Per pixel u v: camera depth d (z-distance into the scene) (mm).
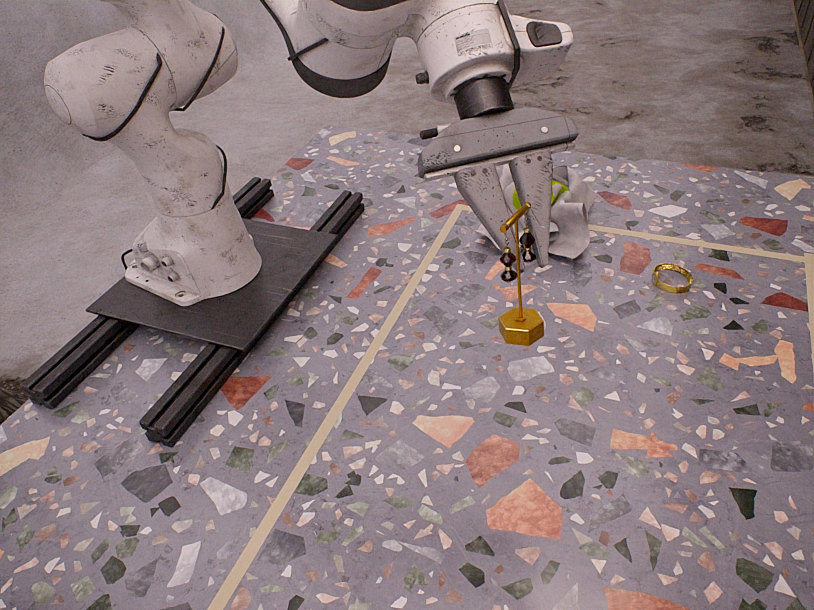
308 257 1062
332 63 594
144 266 1001
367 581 679
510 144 552
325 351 952
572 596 651
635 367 882
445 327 973
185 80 830
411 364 918
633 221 1151
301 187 1338
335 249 1155
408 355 933
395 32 572
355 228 1203
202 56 837
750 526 695
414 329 975
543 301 1002
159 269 1013
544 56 568
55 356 930
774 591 642
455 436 815
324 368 925
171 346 987
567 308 985
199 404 870
